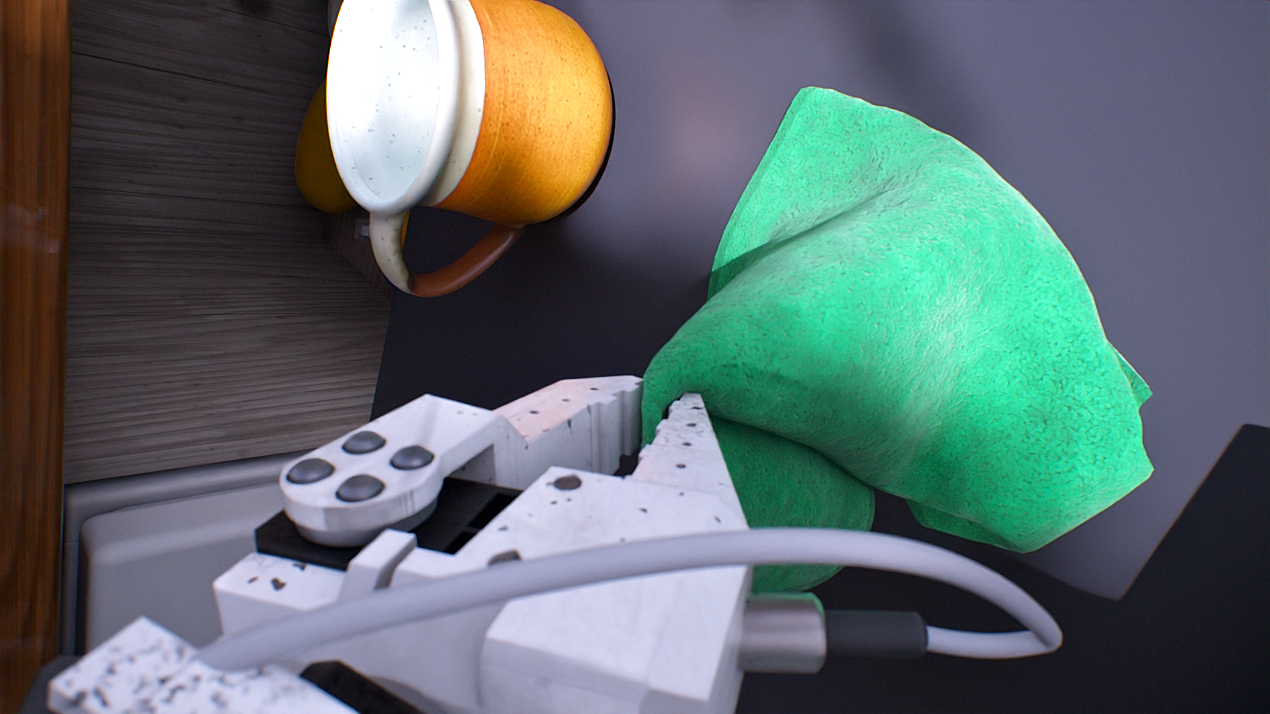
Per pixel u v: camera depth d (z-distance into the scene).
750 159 0.282
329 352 0.784
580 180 0.310
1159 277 0.196
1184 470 0.195
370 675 0.088
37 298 0.389
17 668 0.477
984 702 0.234
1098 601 0.210
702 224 0.300
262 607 0.095
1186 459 0.194
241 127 0.941
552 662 0.080
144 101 0.862
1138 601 0.204
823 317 0.179
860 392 0.187
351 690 0.081
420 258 0.454
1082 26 0.204
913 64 0.237
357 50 0.308
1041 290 0.202
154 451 0.568
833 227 0.207
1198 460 0.192
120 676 0.061
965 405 0.216
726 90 0.288
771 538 0.069
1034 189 0.215
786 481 0.203
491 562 0.096
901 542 0.077
